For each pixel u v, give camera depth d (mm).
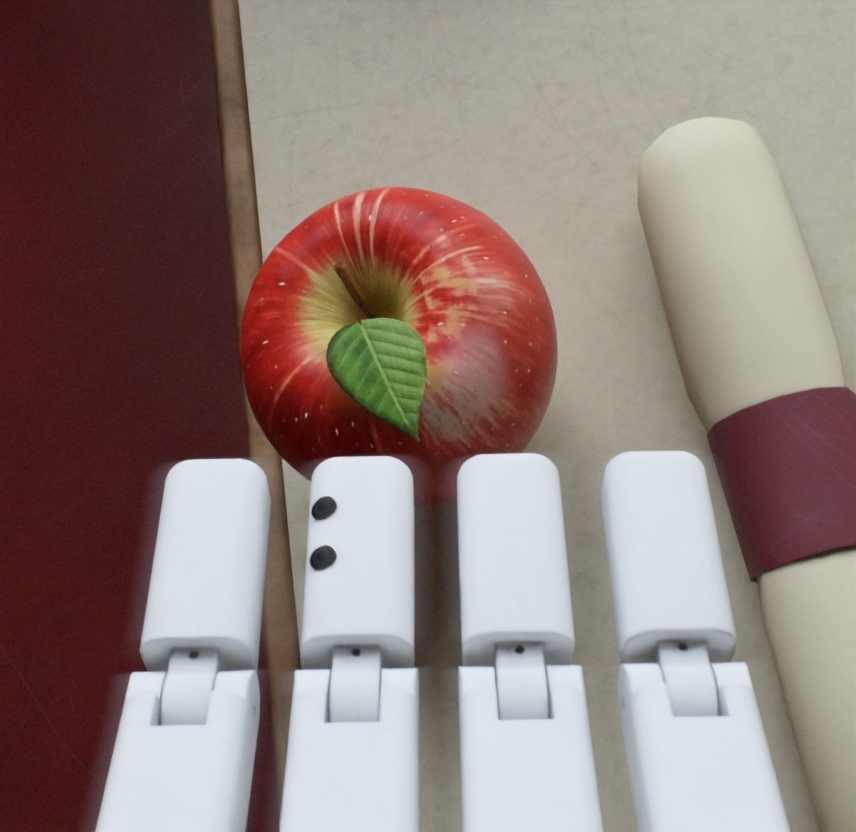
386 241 298
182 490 173
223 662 163
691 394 328
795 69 360
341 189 388
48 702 694
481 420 292
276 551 363
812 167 351
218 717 150
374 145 389
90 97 798
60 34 817
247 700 154
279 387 296
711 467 337
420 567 350
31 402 748
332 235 301
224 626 159
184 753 146
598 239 362
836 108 354
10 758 691
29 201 787
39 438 740
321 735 147
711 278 321
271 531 364
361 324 286
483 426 293
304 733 148
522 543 166
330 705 154
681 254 327
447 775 333
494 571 164
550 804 139
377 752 145
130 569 704
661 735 146
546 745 146
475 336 287
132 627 694
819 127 354
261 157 399
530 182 372
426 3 398
